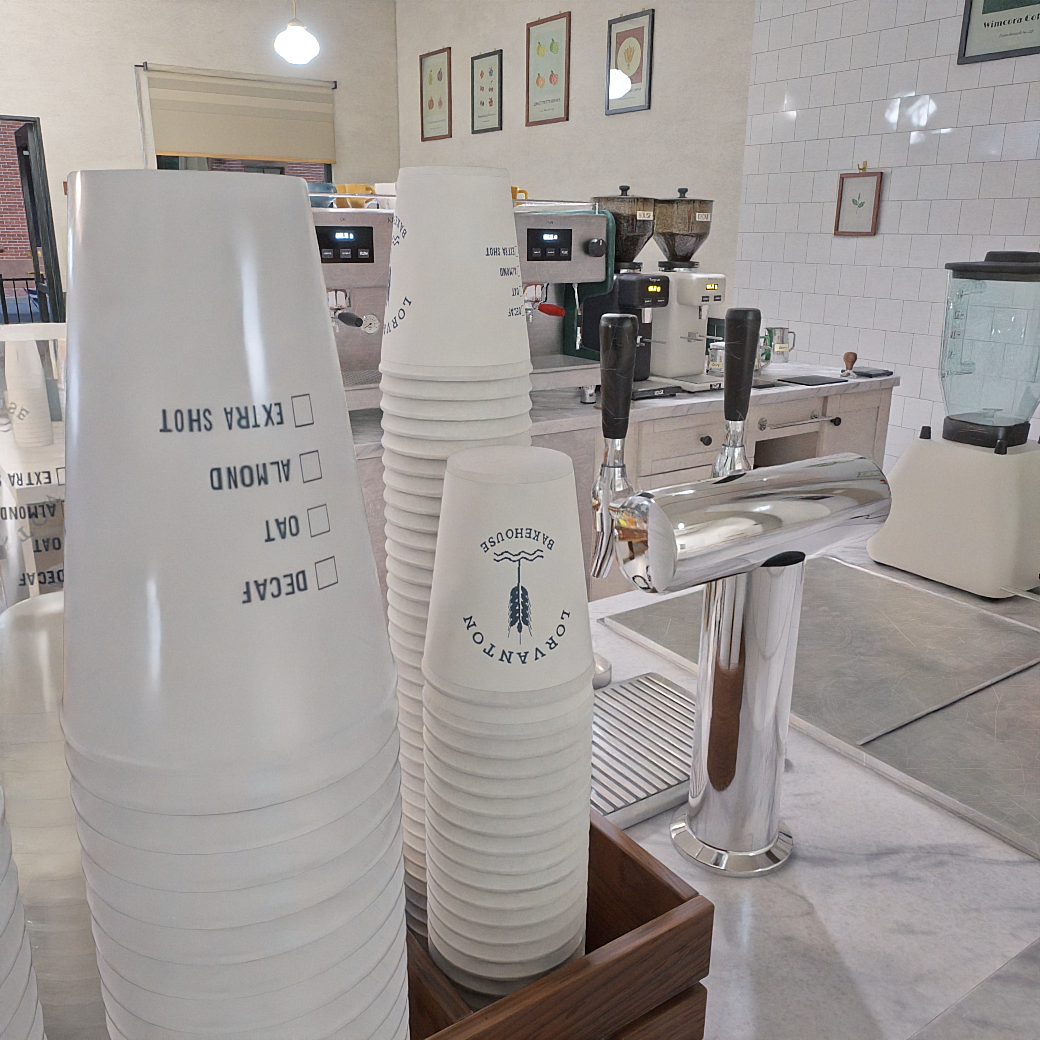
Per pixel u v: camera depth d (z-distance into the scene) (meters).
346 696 0.236
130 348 0.203
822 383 3.113
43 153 6.908
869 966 0.632
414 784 0.591
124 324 0.202
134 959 0.243
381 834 0.260
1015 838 0.754
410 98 8.159
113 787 0.226
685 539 0.596
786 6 4.857
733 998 0.604
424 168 0.489
